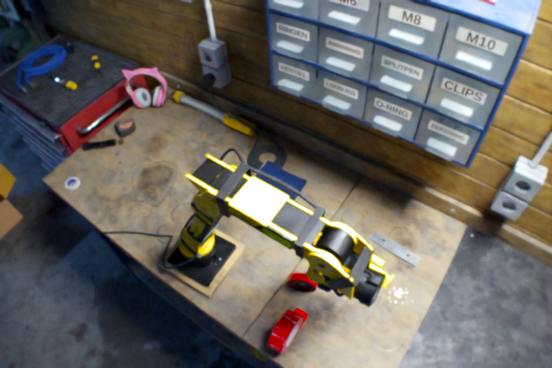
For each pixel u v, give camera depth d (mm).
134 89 1622
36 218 2304
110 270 2047
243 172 646
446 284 971
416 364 852
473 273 982
